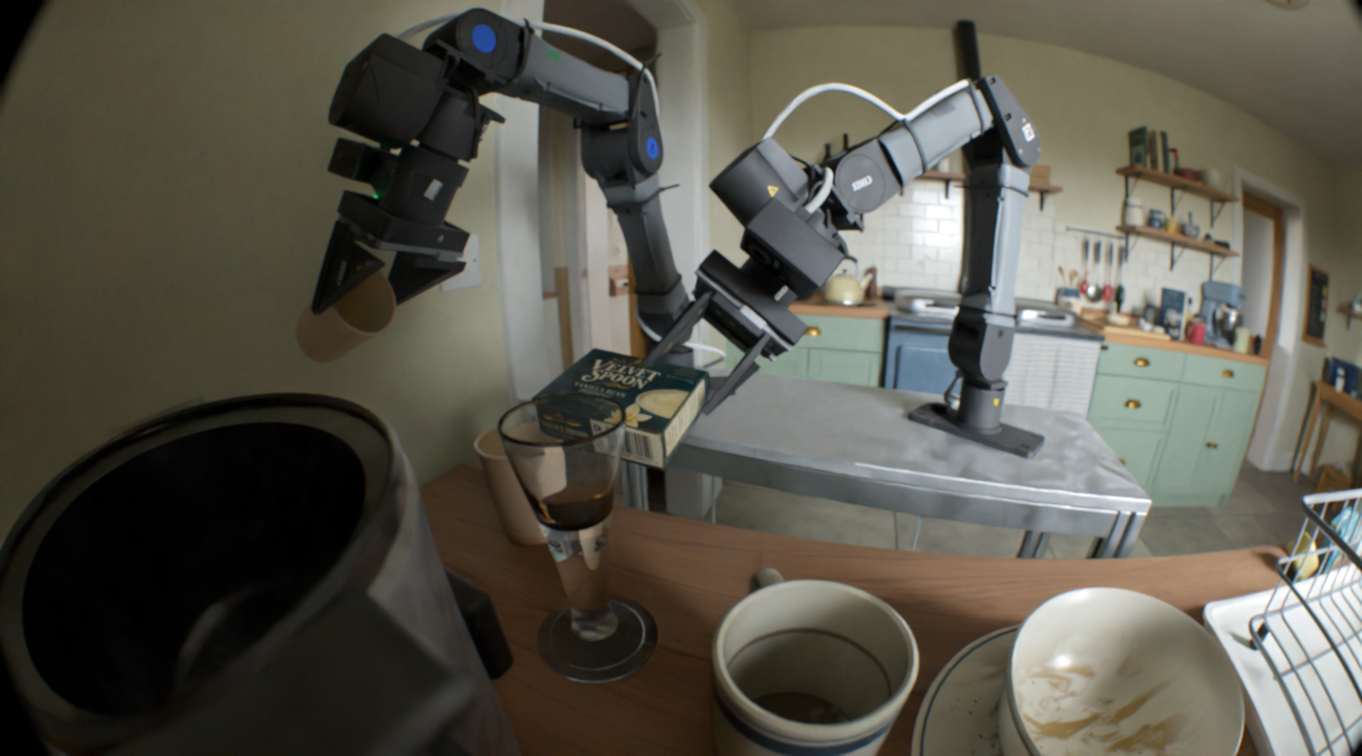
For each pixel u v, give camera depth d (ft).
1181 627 0.406
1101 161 5.505
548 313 9.412
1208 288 4.795
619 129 1.597
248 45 0.753
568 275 9.765
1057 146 5.789
